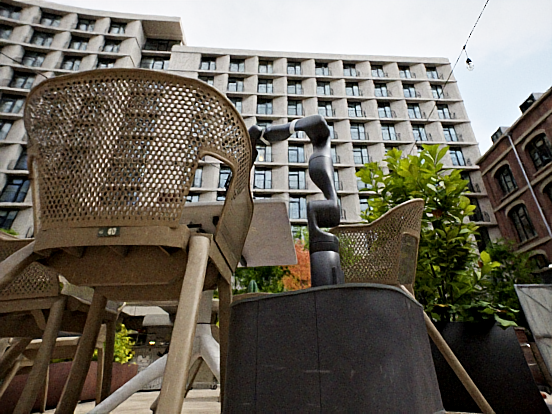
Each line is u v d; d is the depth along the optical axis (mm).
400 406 619
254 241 1632
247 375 736
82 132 812
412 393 648
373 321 678
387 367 643
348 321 678
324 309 706
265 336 752
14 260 762
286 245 1690
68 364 4372
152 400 3454
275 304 772
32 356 2434
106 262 838
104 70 839
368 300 697
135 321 12260
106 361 1581
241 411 711
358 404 611
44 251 796
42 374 1206
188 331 615
